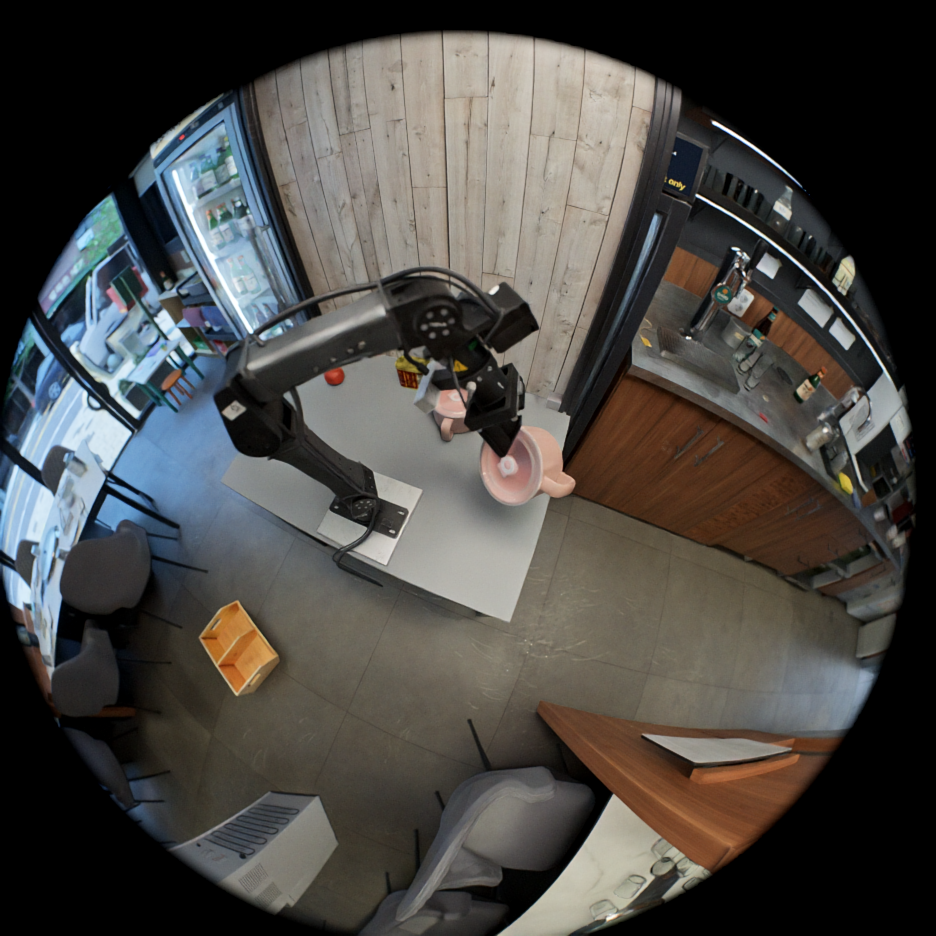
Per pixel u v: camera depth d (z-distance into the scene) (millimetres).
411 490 680
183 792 665
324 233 538
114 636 934
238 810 713
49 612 440
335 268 638
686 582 1268
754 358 779
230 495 1536
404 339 268
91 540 586
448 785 910
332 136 290
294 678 1115
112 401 1489
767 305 620
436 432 764
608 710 1032
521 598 1286
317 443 407
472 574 607
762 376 729
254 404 264
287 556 1377
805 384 618
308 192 428
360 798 862
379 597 1296
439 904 332
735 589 1219
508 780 542
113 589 712
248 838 402
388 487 684
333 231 530
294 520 663
